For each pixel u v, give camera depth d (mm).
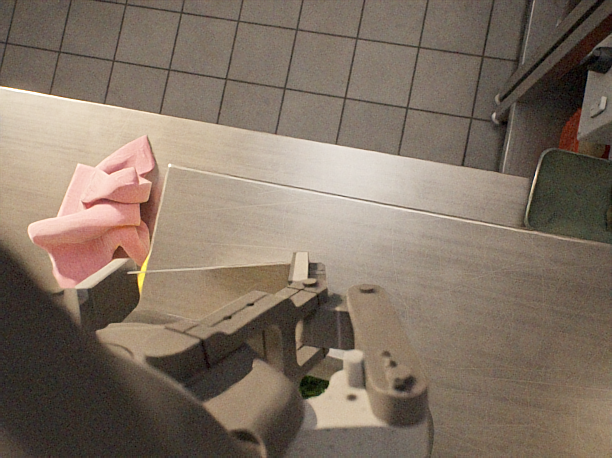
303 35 1410
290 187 285
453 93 1353
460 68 1356
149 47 1457
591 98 697
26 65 1495
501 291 268
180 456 54
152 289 289
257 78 1415
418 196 494
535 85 1039
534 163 1132
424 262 273
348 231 279
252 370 97
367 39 1389
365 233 278
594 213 470
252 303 118
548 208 475
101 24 1479
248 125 1408
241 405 85
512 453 261
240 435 79
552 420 261
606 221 468
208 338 96
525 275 267
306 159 508
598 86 683
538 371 263
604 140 698
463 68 1355
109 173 516
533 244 268
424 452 89
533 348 264
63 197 534
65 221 474
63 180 535
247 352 105
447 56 1362
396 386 85
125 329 120
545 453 260
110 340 114
